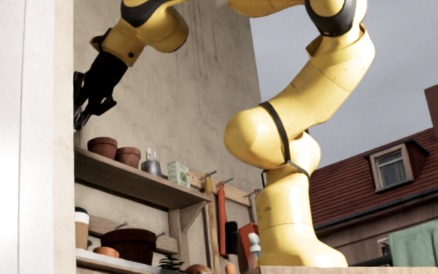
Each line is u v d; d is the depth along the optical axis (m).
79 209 1.424
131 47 1.533
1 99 0.998
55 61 1.306
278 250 1.297
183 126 2.633
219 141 2.810
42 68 1.182
